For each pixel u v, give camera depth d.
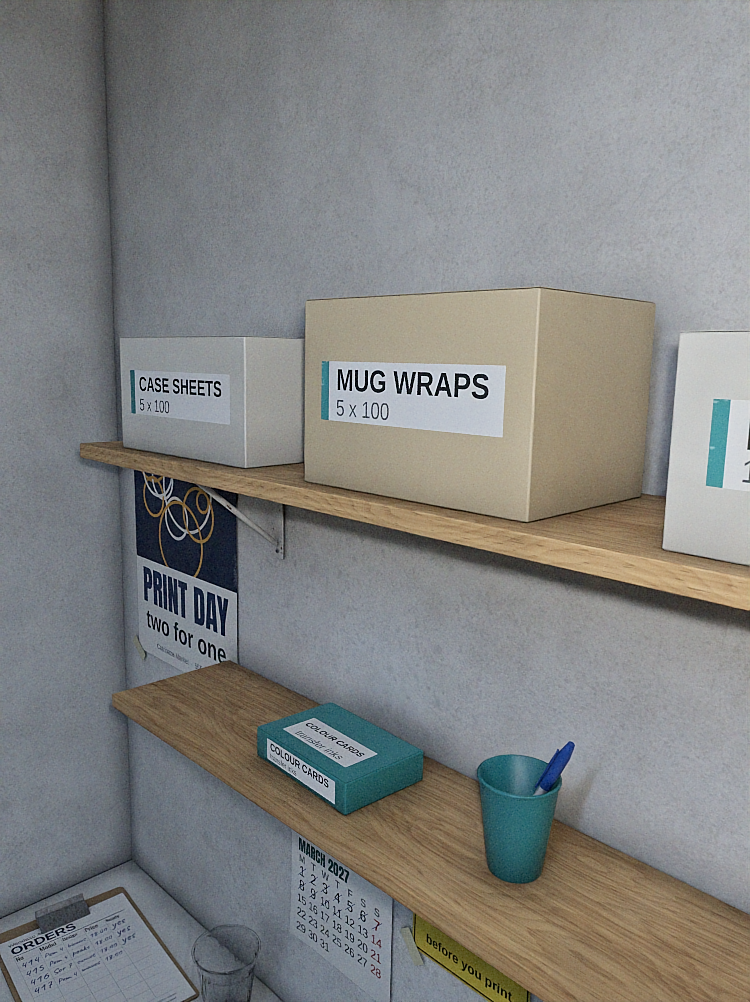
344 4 0.900
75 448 1.350
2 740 1.331
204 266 1.152
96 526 1.395
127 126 1.265
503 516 0.572
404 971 0.998
